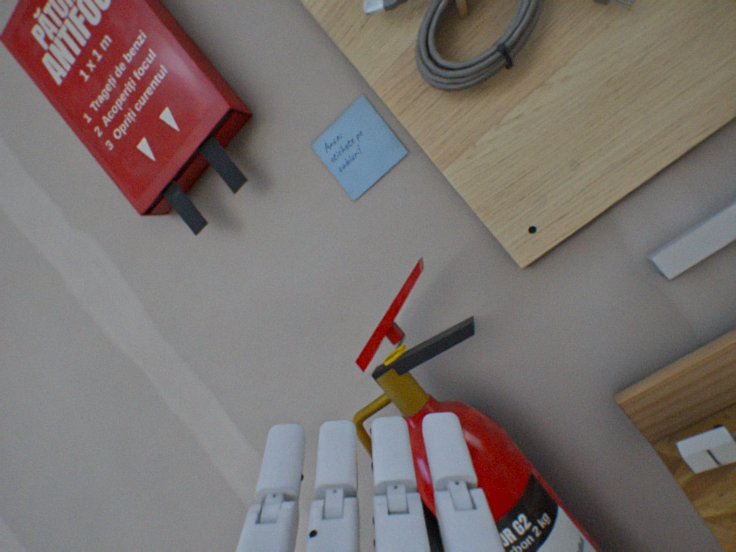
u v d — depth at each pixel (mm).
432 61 363
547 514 358
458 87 356
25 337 634
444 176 415
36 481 696
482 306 430
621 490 427
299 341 500
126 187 471
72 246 571
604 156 360
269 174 468
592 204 370
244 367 530
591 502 439
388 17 386
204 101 423
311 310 487
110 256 556
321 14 403
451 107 386
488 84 374
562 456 438
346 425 156
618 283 390
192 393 563
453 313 440
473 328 361
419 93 392
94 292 576
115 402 607
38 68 472
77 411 634
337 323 481
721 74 327
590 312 402
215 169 441
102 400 614
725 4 318
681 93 336
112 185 532
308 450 528
